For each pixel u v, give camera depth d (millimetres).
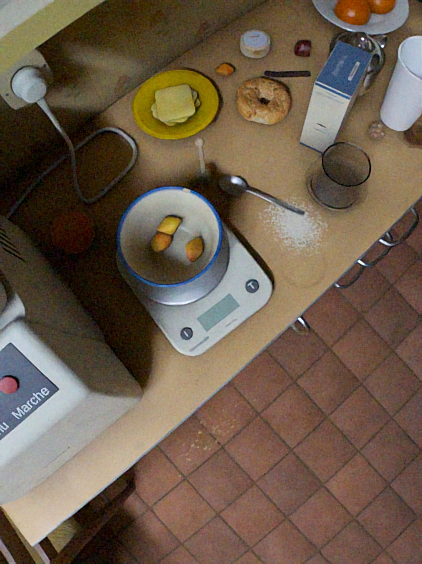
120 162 631
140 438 540
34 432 343
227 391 1381
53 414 344
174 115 620
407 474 1282
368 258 1455
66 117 609
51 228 568
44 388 335
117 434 542
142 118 628
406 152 612
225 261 560
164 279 525
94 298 585
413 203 595
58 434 385
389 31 644
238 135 631
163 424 542
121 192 619
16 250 442
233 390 1381
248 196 607
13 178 627
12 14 200
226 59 666
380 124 596
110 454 537
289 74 649
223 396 1378
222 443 1344
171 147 632
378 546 1234
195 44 677
